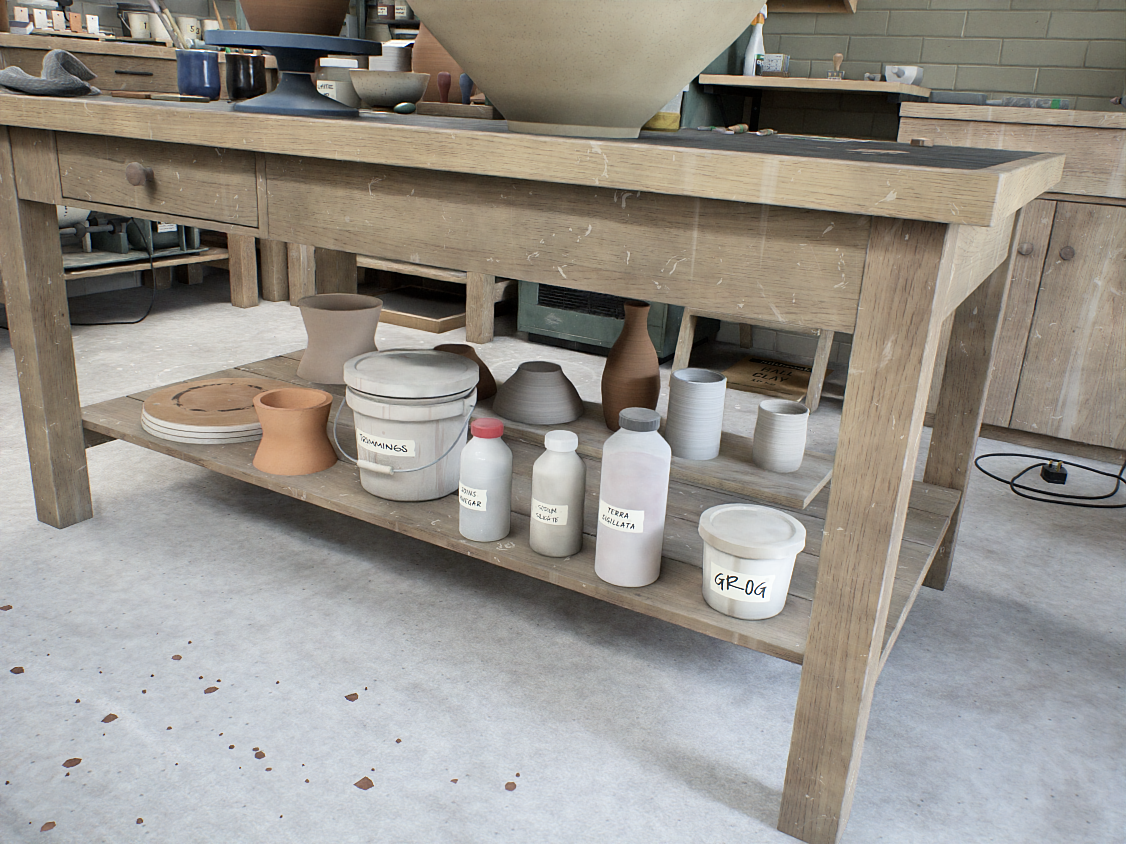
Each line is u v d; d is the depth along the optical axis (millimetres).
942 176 809
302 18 1306
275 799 1122
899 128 2423
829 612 1010
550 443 1283
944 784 1212
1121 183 2212
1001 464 2363
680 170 926
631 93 1064
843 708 1031
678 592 1244
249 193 1289
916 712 1356
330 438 1718
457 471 1502
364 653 1422
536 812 1125
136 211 1417
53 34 2953
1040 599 1700
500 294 3272
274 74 3431
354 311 2002
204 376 2034
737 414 2634
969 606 1661
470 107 1657
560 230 1061
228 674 1353
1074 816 1168
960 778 1224
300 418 1529
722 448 1727
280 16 1300
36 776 1137
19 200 1560
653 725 1295
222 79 3244
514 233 1092
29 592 1536
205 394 1805
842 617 1004
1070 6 2655
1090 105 2690
